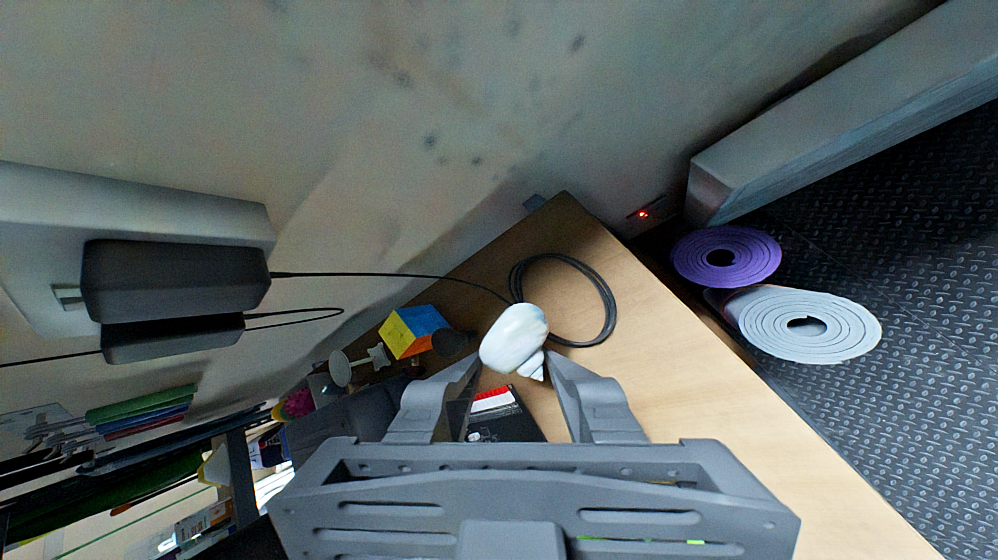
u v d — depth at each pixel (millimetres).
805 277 707
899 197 617
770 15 181
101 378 300
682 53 182
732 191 304
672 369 184
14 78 83
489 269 281
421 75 130
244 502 808
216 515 788
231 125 118
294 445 380
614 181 343
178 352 175
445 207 247
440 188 217
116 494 938
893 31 263
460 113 158
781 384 737
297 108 122
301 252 225
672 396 184
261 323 329
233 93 108
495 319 277
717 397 170
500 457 85
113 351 143
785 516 63
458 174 210
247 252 143
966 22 210
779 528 65
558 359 154
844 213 666
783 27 197
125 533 1990
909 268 611
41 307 131
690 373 178
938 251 588
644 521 68
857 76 243
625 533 69
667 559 70
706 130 308
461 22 116
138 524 2045
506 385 266
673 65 190
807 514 147
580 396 106
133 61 90
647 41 162
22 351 205
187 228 125
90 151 108
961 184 570
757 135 283
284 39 99
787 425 151
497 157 209
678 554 69
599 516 70
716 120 294
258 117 120
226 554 323
